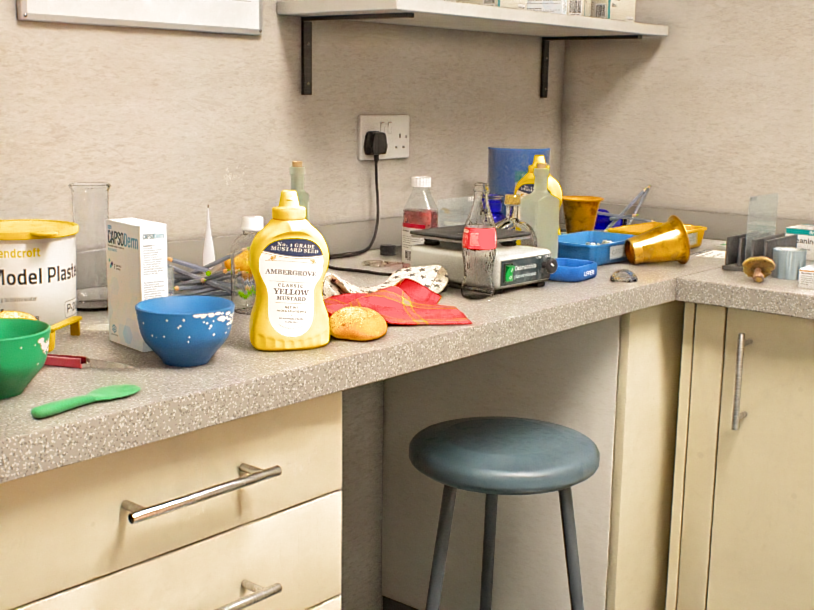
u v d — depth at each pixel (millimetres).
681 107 2506
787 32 2332
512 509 2156
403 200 2303
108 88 1735
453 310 1617
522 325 1614
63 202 1702
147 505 1189
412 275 1741
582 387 2017
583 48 2645
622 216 2501
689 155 2508
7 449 1008
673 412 2114
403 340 1431
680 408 2033
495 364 2137
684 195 2529
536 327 1643
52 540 1105
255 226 1565
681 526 2068
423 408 2269
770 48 2359
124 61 1751
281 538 1351
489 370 2148
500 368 2131
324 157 2113
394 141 2245
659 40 2519
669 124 2530
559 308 1684
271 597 1351
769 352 1910
